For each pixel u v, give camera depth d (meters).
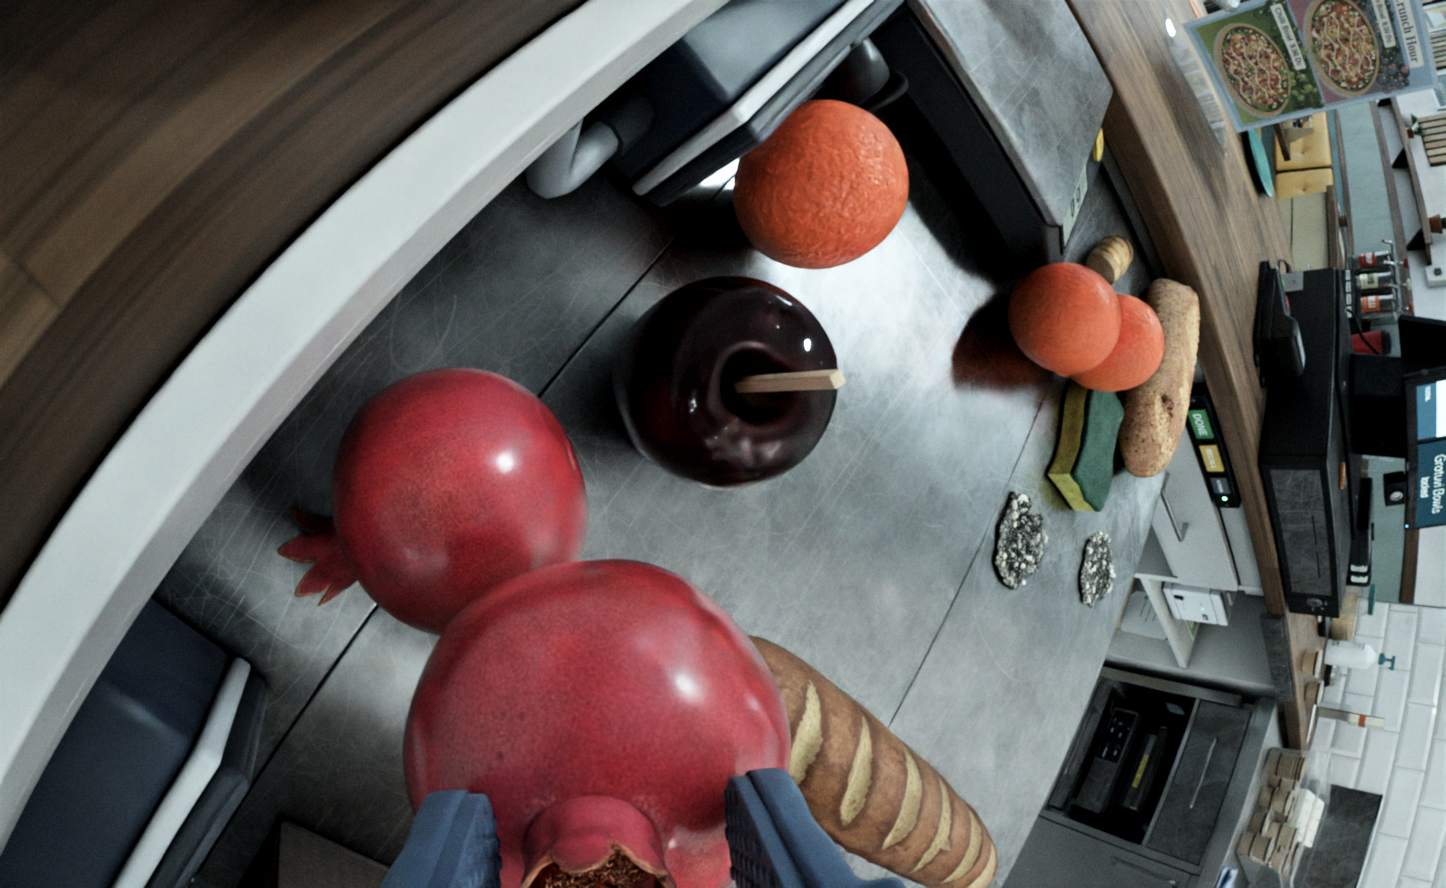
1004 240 0.445
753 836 0.093
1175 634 1.302
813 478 0.360
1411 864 0.991
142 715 0.126
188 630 0.190
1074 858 1.284
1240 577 0.985
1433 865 0.942
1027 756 0.499
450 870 0.079
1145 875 1.142
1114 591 0.580
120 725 0.122
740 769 0.121
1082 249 0.542
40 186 0.067
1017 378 0.473
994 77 0.362
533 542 0.186
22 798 0.091
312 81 0.091
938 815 0.354
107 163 0.073
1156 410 0.539
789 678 0.304
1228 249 0.694
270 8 0.085
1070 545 0.524
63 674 0.073
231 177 0.085
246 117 0.085
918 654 0.412
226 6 0.081
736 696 0.127
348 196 0.097
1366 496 0.927
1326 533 0.745
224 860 0.198
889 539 0.394
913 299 0.406
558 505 0.194
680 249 0.313
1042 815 1.415
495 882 0.099
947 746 0.434
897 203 0.269
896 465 0.397
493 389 0.195
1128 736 1.438
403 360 0.245
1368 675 1.385
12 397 0.067
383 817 0.236
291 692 0.219
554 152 0.191
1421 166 2.086
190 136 0.080
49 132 0.067
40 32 0.063
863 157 0.252
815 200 0.258
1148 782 1.296
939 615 0.423
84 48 0.068
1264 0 0.517
